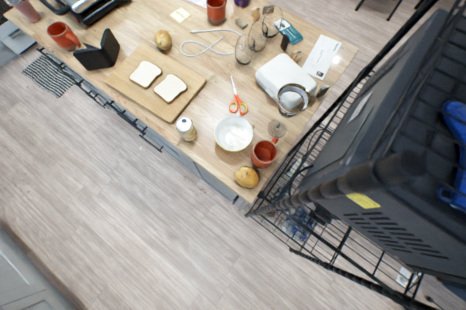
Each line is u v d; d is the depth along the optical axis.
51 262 1.489
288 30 0.972
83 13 0.944
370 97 0.518
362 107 0.526
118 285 1.445
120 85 0.860
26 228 1.560
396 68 0.473
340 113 1.872
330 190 0.280
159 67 0.888
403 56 0.487
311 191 0.341
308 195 0.353
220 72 0.908
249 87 0.884
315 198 0.335
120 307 1.405
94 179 1.677
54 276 1.461
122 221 1.577
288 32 0.968
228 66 0.918
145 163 1.721
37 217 1.585
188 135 0.747
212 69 0.913
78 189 1.652
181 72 0.881
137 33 0.976
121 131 1.810
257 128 0.824
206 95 0.871
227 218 1.587
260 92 0.877
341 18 2.232
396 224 0.410
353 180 0.222
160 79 0.869
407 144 0.373
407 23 0.589
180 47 0.943
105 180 1.675
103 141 1.781
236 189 0.749
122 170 1.701
